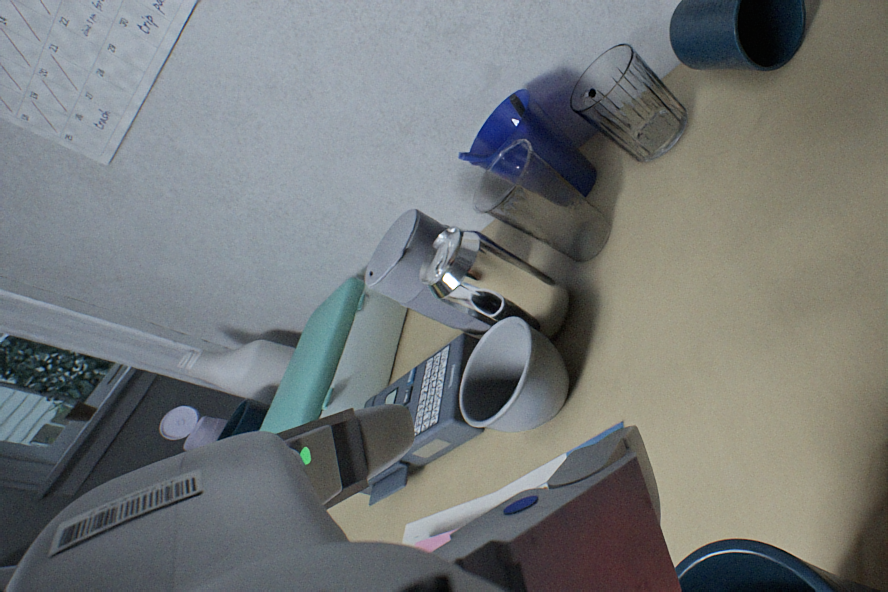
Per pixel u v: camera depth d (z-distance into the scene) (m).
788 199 0.339
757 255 0.333
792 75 0.404
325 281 0.746
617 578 0.088
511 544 0.079
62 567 0.060
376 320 0.675
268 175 0.611
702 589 0.162
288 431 0.136
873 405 0.238
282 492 0.074
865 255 0.280
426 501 0.448
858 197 0.302
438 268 0.396
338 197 0.642
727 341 0.314
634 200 0.468
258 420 0.675
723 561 0.156
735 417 0.283
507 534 0.082
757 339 0.300
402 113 0.568
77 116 0.538
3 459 1.988
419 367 0.516
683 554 0.263
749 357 0.297
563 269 0.491
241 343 0.833
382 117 0.569
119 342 0.783
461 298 0.389
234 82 0.528
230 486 0.073
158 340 0.776
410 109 0.565
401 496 0.481
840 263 0.288
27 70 0.503
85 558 0.061
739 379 0.294
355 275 0.742
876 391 0.240
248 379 0.728
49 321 0.737
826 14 0.414
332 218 0.665
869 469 0.225
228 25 0.489
